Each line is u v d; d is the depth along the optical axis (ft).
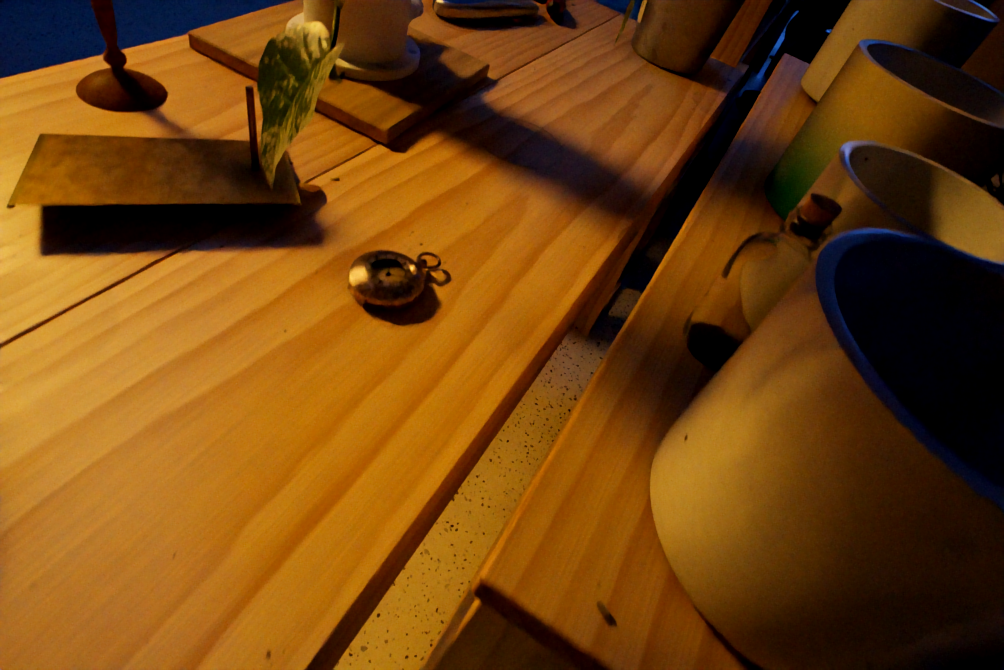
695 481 0.671
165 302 1.044
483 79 2.022
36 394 0.872
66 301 0.992
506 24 2.442
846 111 1.259
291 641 0.745
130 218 1.157
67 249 1.066
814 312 0.529
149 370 0.947
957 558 0.444
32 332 0.937
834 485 0.499
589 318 4.706
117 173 1.172
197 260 1.130
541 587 0.680
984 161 1.172
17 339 0.923
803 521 0.534
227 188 1.211
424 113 1.704
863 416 0.466
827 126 1.307
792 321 0.561
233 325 1.050
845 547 0.508
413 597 3.101
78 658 0.678
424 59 1.894
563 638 0.654
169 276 1.086
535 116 1.936
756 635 0.633
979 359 0.716
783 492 0.547
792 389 0.536
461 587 3.202
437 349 1.140
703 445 0.668
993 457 0.718
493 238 1.428
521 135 1.822
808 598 0.560
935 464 0.427
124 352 0.957
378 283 1.150
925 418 0.785
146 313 1.018
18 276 1.000
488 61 2.137
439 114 1.773
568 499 0.769
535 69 2.203
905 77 1.428
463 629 0.846
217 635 0.729
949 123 1.129
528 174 1.675
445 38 2.174
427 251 1.329
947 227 1.067
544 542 0.719
